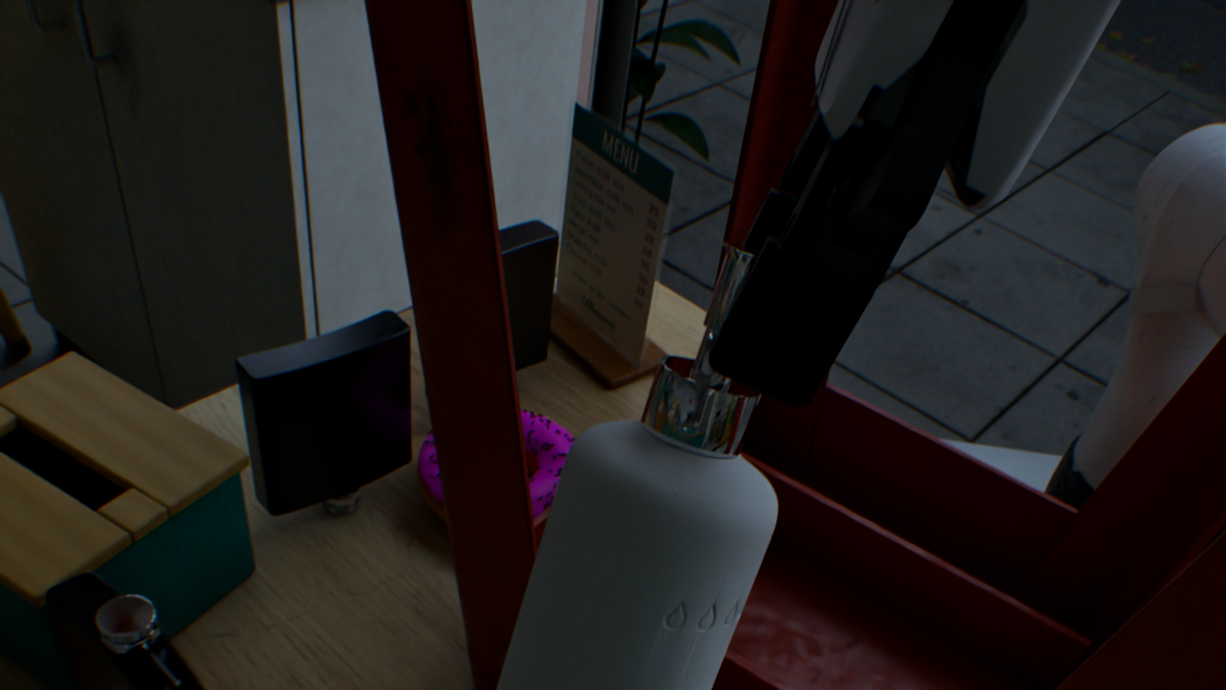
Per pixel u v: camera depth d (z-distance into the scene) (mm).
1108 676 325
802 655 634
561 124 1398
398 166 356
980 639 647
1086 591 674
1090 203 2776
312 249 1193
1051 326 2343
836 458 719
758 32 3167
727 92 2860
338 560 640
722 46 1912
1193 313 777
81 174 1400
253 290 1281
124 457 545
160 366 1551
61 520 512
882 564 654
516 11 1227
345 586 628
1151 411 804
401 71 327
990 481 670
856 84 246
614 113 1741
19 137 1456
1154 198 781
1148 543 637
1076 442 905
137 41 1163
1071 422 2123
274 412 578
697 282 2241
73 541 505
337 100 1106
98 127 1310
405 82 329
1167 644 305
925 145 240
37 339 1799
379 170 1203
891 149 242
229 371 1426
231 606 606
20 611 506
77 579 478
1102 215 2741
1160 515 625
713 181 2526
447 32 308
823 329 297
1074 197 2784
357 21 1070
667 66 2907
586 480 319
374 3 317
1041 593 691
